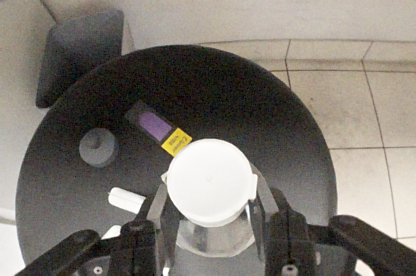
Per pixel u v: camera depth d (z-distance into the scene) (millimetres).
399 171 836
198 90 308
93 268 93
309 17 781
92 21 696
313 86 947
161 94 313
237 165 113
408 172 830
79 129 317
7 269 704
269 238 84
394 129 869
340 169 869
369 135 879
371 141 873
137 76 324
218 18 812
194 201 113
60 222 295
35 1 666
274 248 71
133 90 319
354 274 88
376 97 905
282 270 62
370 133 880
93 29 723
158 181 292
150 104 312
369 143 873
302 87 951
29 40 657
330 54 933
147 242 89
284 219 91
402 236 788
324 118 915
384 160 852
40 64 714
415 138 851
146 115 308
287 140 283
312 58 965
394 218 808
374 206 825
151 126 304
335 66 953
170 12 788
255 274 257
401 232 792
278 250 70
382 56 907
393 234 795
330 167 280
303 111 294
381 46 857
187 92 309
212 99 303
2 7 546
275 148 281
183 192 114
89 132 300
